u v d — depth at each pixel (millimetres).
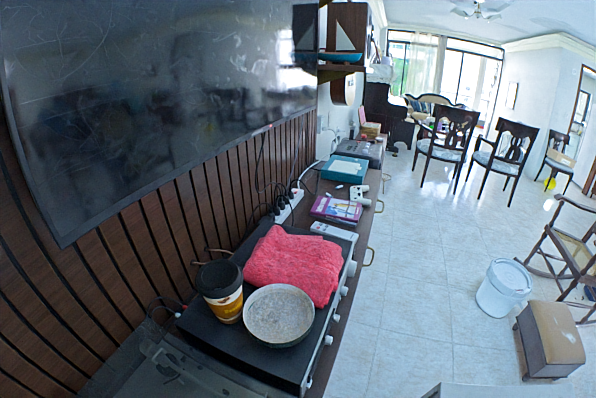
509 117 3845
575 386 545
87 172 224
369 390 855
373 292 1355
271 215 846
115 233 368
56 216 192
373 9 3013
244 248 603
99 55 197
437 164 3261
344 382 897
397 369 931
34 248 223
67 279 278
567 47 1800
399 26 4510
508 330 1000
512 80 3641
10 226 185
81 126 204
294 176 1210
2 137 159
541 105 2662
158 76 288
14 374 152
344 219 900
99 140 231
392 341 1066
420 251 1660
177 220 521
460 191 2519
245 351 366
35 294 220
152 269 465
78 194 217
